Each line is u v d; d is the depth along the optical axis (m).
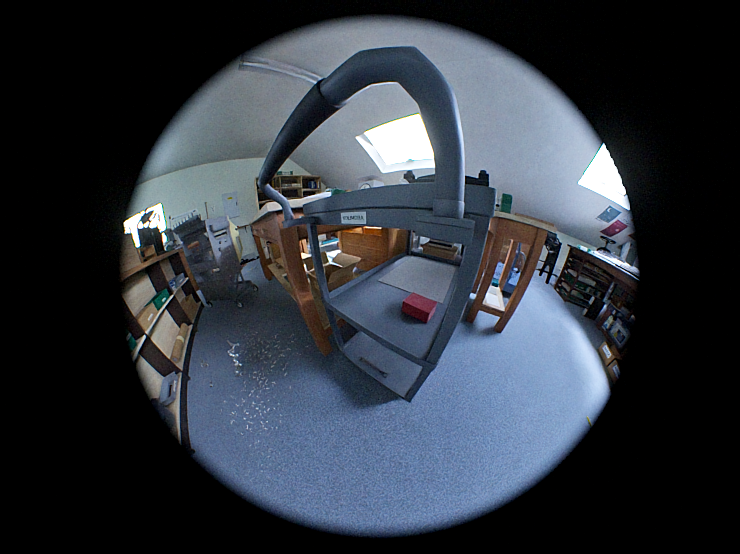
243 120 0.638
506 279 1.050
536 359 0.513
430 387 0.573
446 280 0.646
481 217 0.121
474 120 0.798
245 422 0.275
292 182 2.780
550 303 0.975
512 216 0.522
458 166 0.064
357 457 0.277
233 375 0.476
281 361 0.674
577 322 0.573
